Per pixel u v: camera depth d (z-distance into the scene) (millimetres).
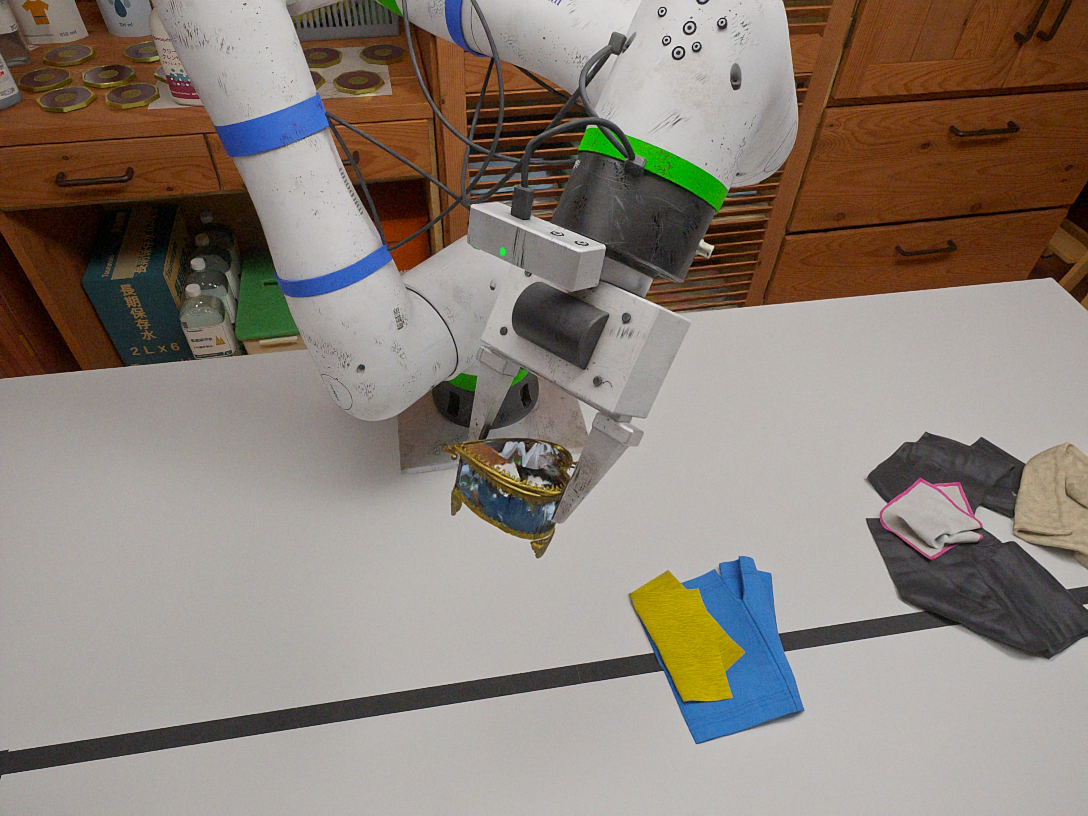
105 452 997
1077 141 1874
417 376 818
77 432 1019
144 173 1466
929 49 1608
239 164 685
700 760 748
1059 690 810
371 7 1651
